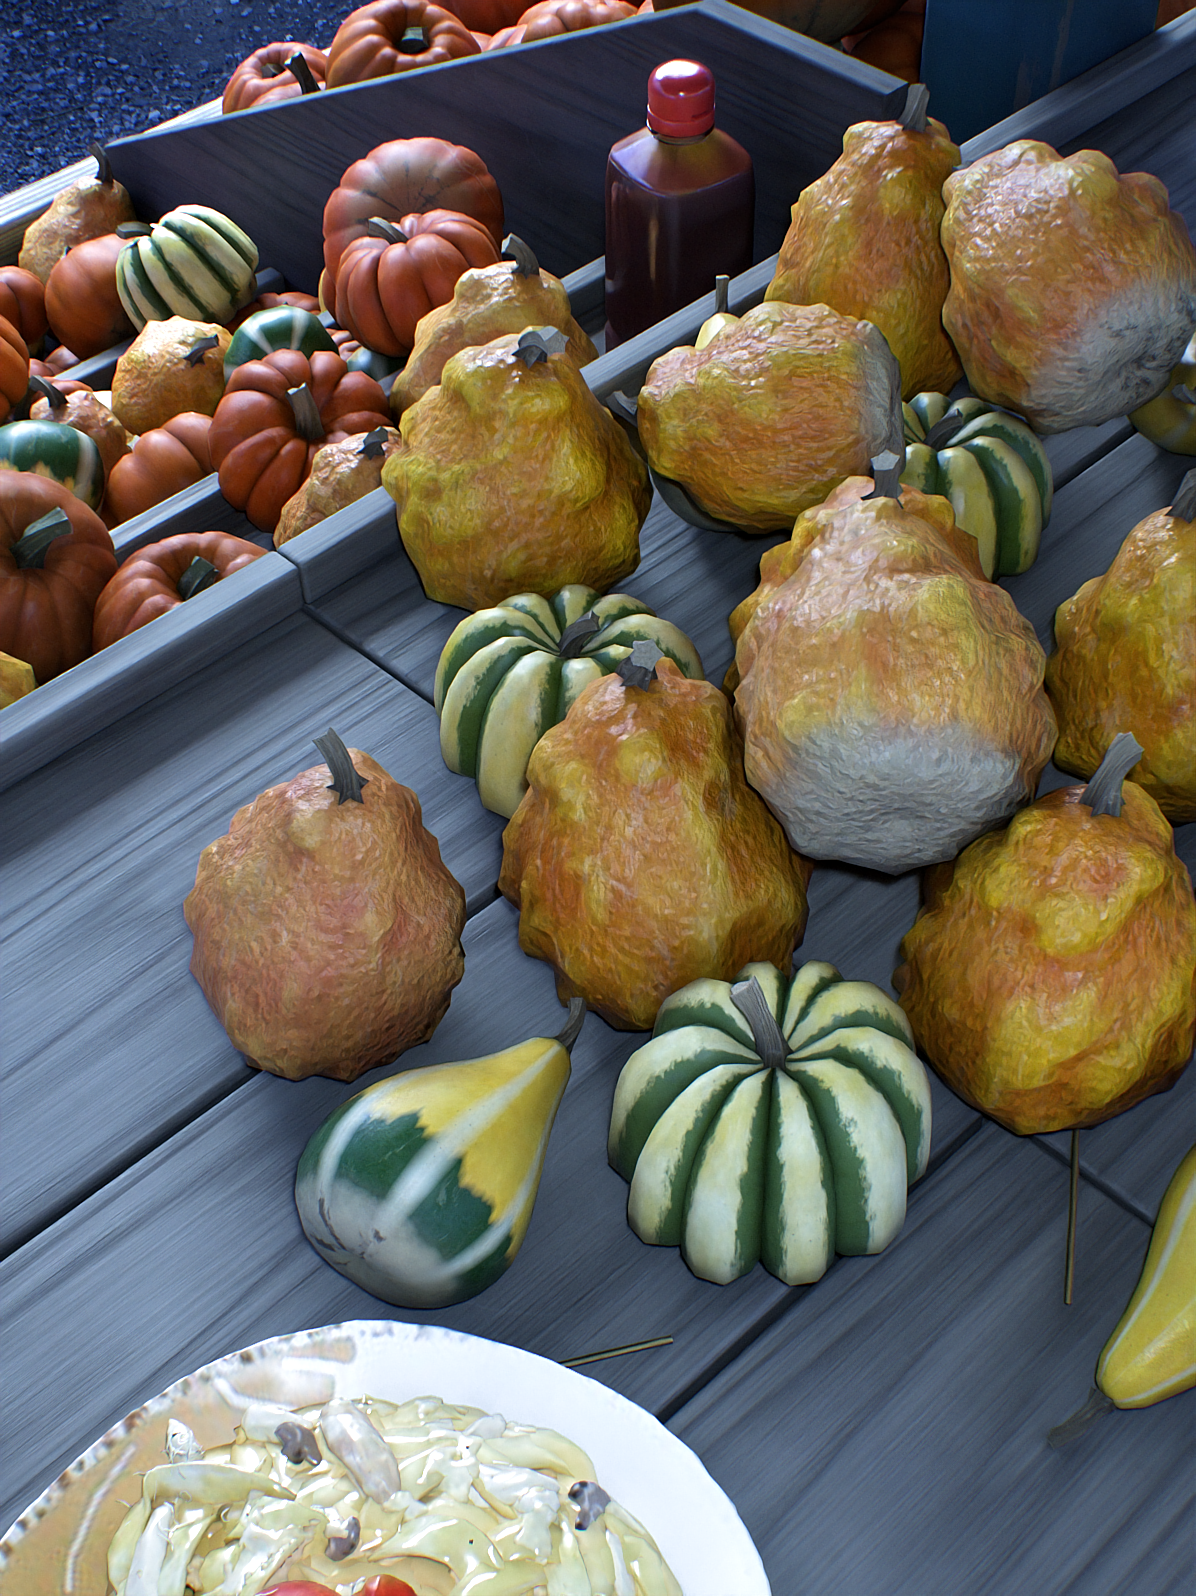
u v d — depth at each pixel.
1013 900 0.657
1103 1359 0.634
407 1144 0.634
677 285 1.111
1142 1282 0.641
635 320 1.140
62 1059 0.739
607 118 1.220
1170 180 1.113
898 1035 0.664
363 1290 0.677
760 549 0.918
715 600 0.896
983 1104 0.683
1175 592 0.729
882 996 0.662
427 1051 0.740
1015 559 0.877
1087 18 1.122
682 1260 0.683
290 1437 0.592
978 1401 0.649
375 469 0.982
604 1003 0.716
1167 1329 0.626
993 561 0.867
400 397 1.085
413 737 0.843
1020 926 0.660
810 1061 0.647
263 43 3.624
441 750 0.814
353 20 1.492
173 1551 0.575
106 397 1.318
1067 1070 0.668
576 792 0.685
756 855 0.698
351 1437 0.589
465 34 1.495
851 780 0.649
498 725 0.774
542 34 1.384
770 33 1.107
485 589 0.848
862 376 0.795
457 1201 0.632
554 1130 0.717
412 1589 0.541
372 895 0.683
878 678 0.641
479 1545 0.564
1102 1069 0.664
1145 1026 0.662
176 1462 0.595
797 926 0.720
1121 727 0.760
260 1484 0.583
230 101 1.641
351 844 0.675
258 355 1.167
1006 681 0.653
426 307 1.142
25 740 0.818
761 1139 0.637
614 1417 0.605
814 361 0.791
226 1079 0.733
